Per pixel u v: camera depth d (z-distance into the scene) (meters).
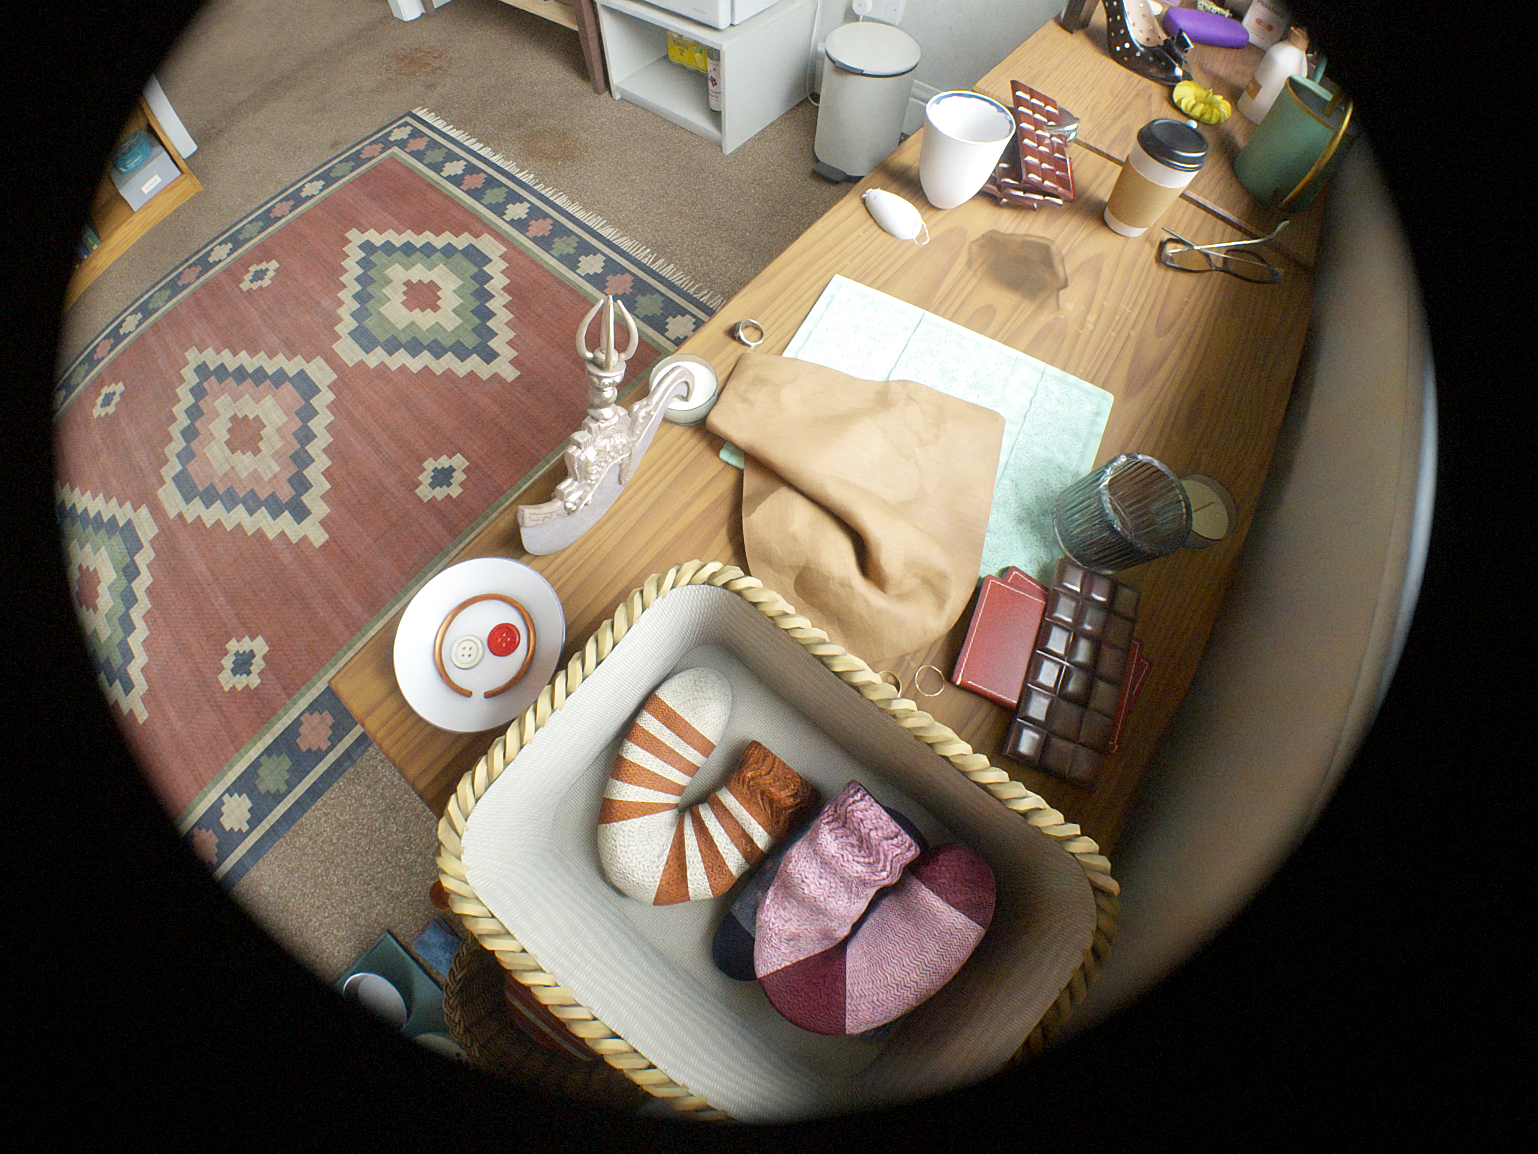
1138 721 0.356
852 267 0.540
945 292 0.527
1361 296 0.477
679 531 0.418
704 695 0.344
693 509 0.426
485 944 0.220
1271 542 0.420
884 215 0.556
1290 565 0.377
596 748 0.335
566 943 0.244
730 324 0.507
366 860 0.912
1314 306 0.585
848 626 0.370
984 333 0.505
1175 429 0.461
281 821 0.926
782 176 1.740
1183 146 0.477
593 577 0.402
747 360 0.480
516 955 0.219
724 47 1.491
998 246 0.555
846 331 0.499
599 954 0.253
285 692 1.037
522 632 0.376
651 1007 0.241
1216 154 0.662
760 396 0.443
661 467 0.442
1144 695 0.364
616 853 0.296
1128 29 0.715
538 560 0.407
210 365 1.404
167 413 1.334
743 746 0.347
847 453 0.408
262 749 0.984
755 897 0.293
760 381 0.456
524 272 1.544
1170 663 0.373
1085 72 0.737
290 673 1.055
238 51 2.252
